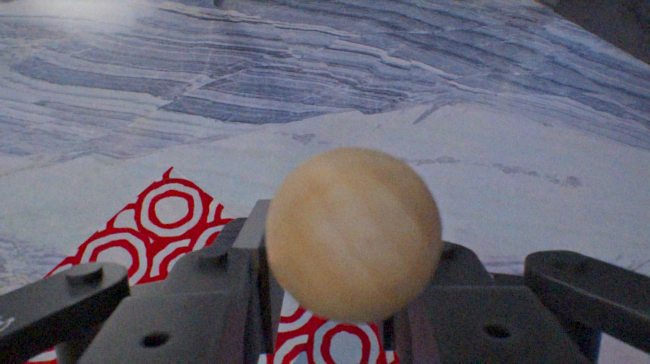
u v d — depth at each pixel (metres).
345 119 0.298
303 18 0.347
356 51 0.336
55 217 0.232
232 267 0.065
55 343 0.053
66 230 0.230
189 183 0.254
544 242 0.269
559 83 0.352
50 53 0.291
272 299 0.081
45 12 0.311
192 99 0.288
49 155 0.251
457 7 0.386
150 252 0.229
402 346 0.070
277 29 0.336
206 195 0.252
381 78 0.324
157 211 0.242
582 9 1.921
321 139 0.286
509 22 0.386
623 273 0.059
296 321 0.222
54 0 0.319
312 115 0.296
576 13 1.896
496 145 0.306
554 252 0.063
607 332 0.052
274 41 0.328
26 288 0.059
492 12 0.390
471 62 0.349
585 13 1.908
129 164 0.256
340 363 0.214
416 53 0.345
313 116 0.295
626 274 0.059
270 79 0.307
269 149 0.276
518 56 0.362
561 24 0.397
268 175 0.266
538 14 0.400
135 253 0.228
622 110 0.347
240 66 0.310
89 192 0.243
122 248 0.228
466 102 0.324
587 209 0.288
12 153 0.248
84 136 0.261
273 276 0.084
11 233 0.224
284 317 0.222
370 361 0.217
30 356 0.050
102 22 0.314
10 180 0.239
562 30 0.392
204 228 0.241
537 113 0.329
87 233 0.230
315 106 0.300
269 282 0.078
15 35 0.296
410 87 0.324
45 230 0.228
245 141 0.277
